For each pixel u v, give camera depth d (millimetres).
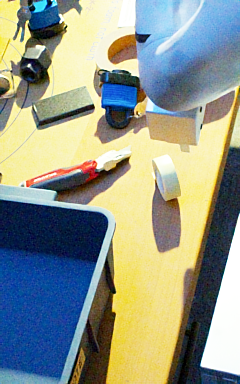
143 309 906
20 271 954
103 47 1165
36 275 948
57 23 1215
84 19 1250
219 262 1950
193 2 664
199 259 961
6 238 959
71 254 949
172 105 679
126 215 995
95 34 1223
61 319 906
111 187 1026
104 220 880
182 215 985
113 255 908
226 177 2118
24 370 870
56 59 1197
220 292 905
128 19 1234
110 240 851
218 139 1058
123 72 1093
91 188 1029
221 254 1965
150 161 1047
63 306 916
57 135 1096
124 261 951
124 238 973
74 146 1079
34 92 1156
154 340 880
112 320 902
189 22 618
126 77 1090
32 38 1235
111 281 889
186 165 1035
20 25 1193
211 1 594
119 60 1180
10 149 1089
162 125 783
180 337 897
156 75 656
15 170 1064
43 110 1118
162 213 990
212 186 1009
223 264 1946
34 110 1121
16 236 950
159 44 659
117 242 970
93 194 1022
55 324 903
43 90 1157
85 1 1278
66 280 939
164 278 930
